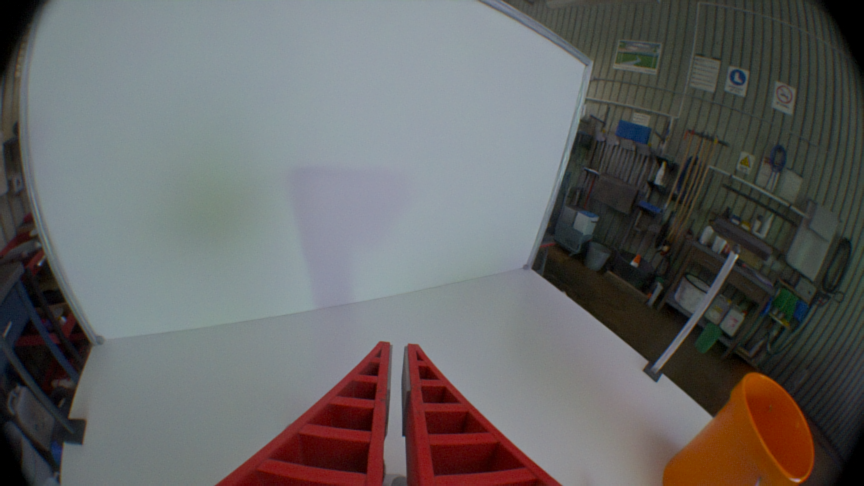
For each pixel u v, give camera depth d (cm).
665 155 230.1
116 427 24.5
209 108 35.2
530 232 100.2
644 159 253.0
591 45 270.0
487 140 69.3
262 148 44.1
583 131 288.0
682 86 191.1
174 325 48.8
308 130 47.1
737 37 116.2
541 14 316.9
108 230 32.0
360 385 6.7
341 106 47.8
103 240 31.8
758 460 14.8
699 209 206.4
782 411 21.0
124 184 31.2
